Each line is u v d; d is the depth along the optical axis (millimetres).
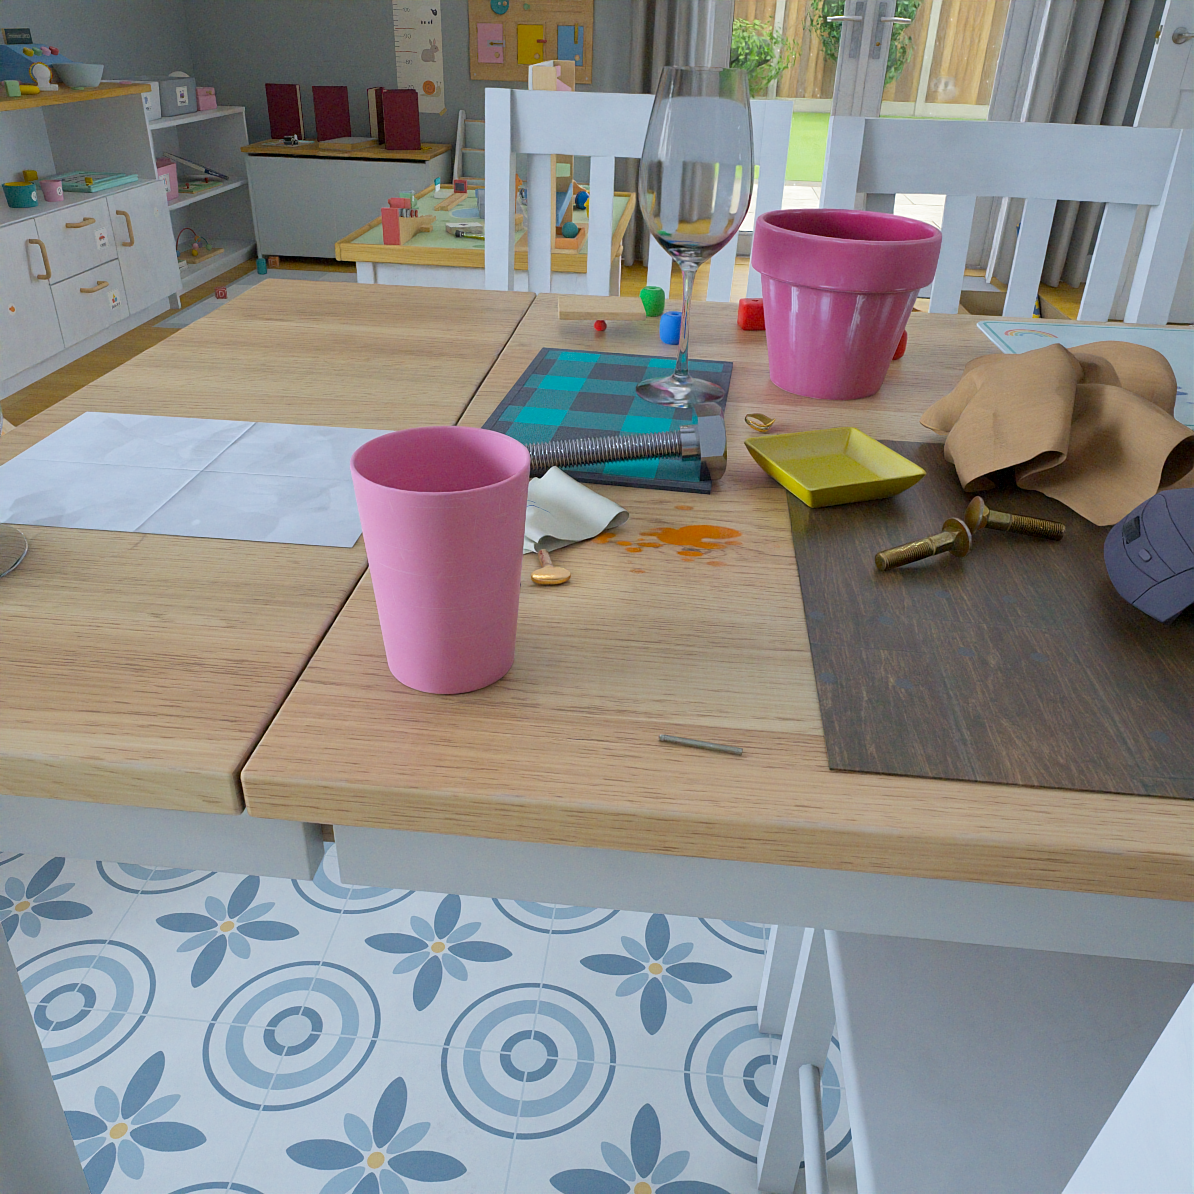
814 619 505
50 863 1356
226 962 1225
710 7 4213
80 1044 1123
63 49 3643
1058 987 674
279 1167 1011
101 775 402
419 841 477
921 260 738
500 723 427
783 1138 955
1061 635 498
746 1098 1089
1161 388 699
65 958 1223
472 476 457
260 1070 1102
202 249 4333
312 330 933
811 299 756
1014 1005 661
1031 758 414
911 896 464
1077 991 672
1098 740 425
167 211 3635
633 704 441
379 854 484
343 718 427
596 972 1227
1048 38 4131
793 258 743
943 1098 602
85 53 3774
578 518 594
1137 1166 258
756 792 393
